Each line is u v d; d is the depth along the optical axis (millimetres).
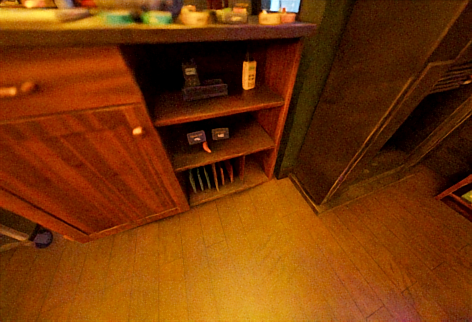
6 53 313
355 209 1035
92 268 778
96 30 329
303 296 719
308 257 831
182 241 874
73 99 397
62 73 359
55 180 521
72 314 662
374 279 770
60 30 312
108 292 715
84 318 655
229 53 889
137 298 702
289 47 576
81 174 540
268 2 2995
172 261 806
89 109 430
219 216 982
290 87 633
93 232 752
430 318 676
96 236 770
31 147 436
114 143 512
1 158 428
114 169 573
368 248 869
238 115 1061
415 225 967
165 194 760
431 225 969
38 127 408
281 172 1135
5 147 415
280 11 2449
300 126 889
